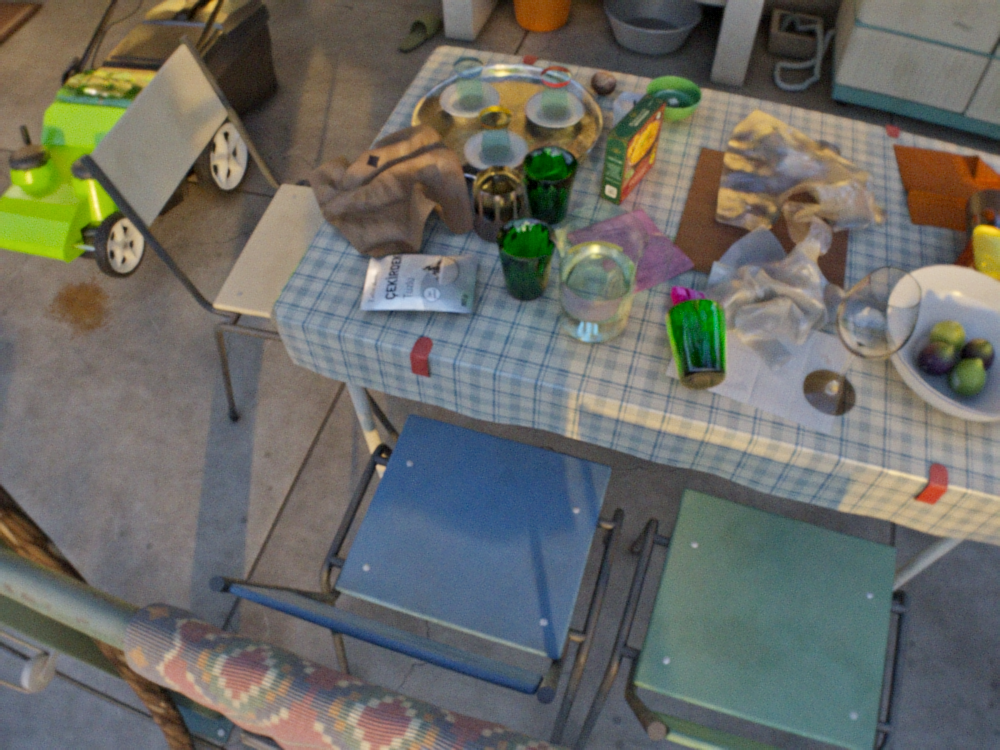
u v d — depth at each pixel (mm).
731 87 2569
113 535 1696
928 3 2065
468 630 1119
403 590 1155
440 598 1147
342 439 1826
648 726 688
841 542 1170
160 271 2160
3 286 2159
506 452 1285
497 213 1099
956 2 2028
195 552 1670
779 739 1408
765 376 1003
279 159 2420
